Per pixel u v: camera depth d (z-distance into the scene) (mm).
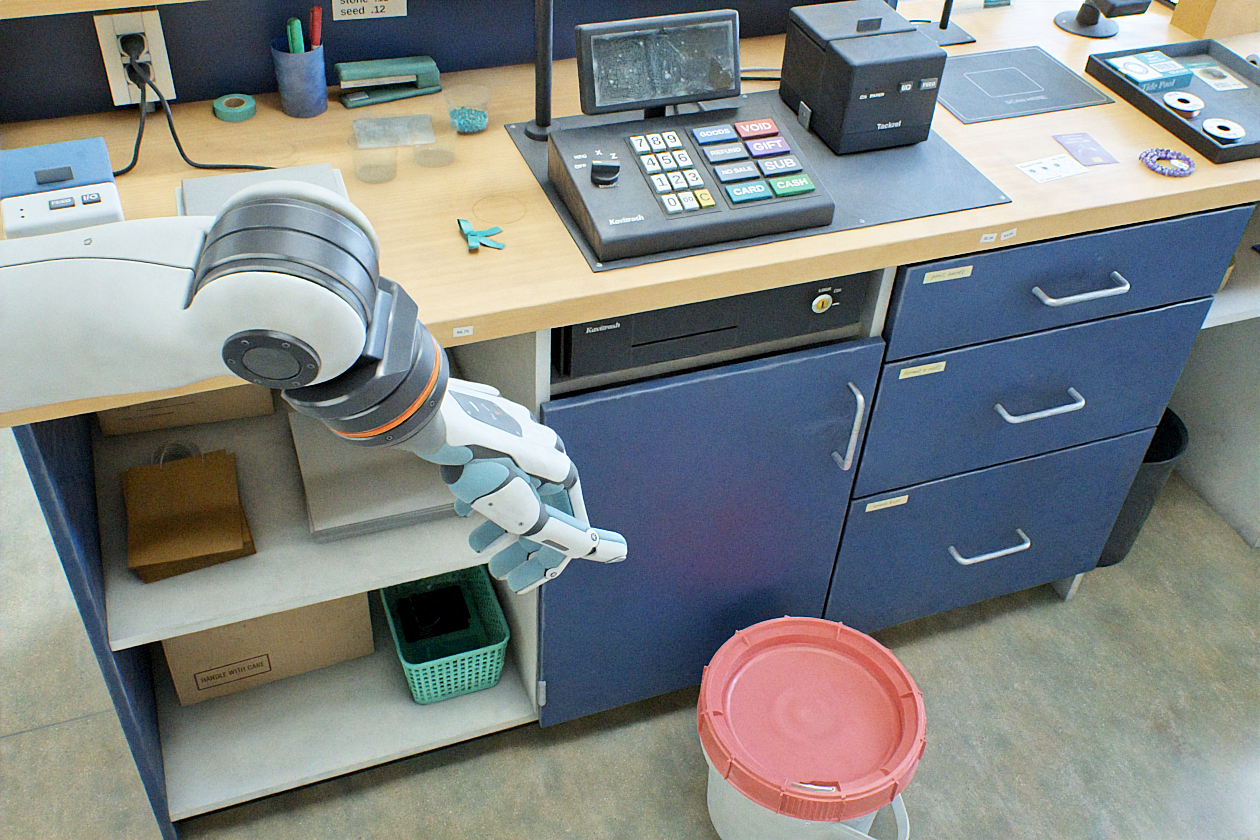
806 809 1683
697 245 1484
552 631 1786
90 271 483
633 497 1661
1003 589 2162
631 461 1614
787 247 1502
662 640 1897
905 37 1648
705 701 1776
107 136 1619
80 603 1463
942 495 1914
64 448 1499
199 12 1626
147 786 1719
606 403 1531
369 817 1908
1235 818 1985
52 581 2225
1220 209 1716
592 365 1504
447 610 2035
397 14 1721
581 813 1931
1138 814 1981
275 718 1907
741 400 1614
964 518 1976
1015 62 1926
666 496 1684
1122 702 2145
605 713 2073
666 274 1445
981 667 2186
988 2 2073
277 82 1661
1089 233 1651
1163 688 2172
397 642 1878
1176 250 1733
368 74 1689
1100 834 1950
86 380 497
